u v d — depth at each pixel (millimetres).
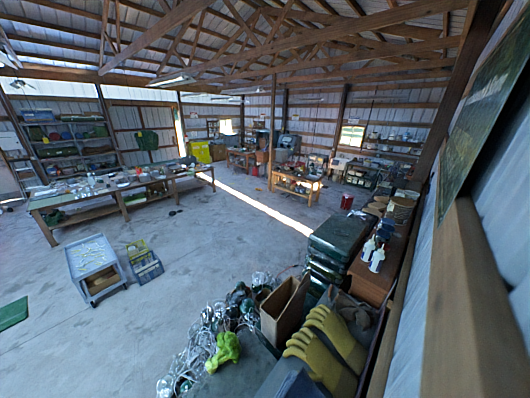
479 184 475
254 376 832
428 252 730
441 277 330
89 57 4942
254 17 4594
